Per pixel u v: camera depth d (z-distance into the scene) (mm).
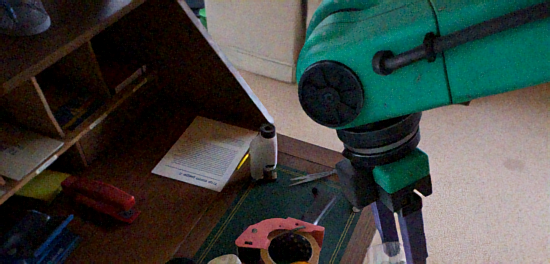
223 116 1085
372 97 276
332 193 956
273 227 800
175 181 939
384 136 355
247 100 1034
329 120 293
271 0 2313
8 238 759
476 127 2468
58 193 892
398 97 272
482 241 1964
